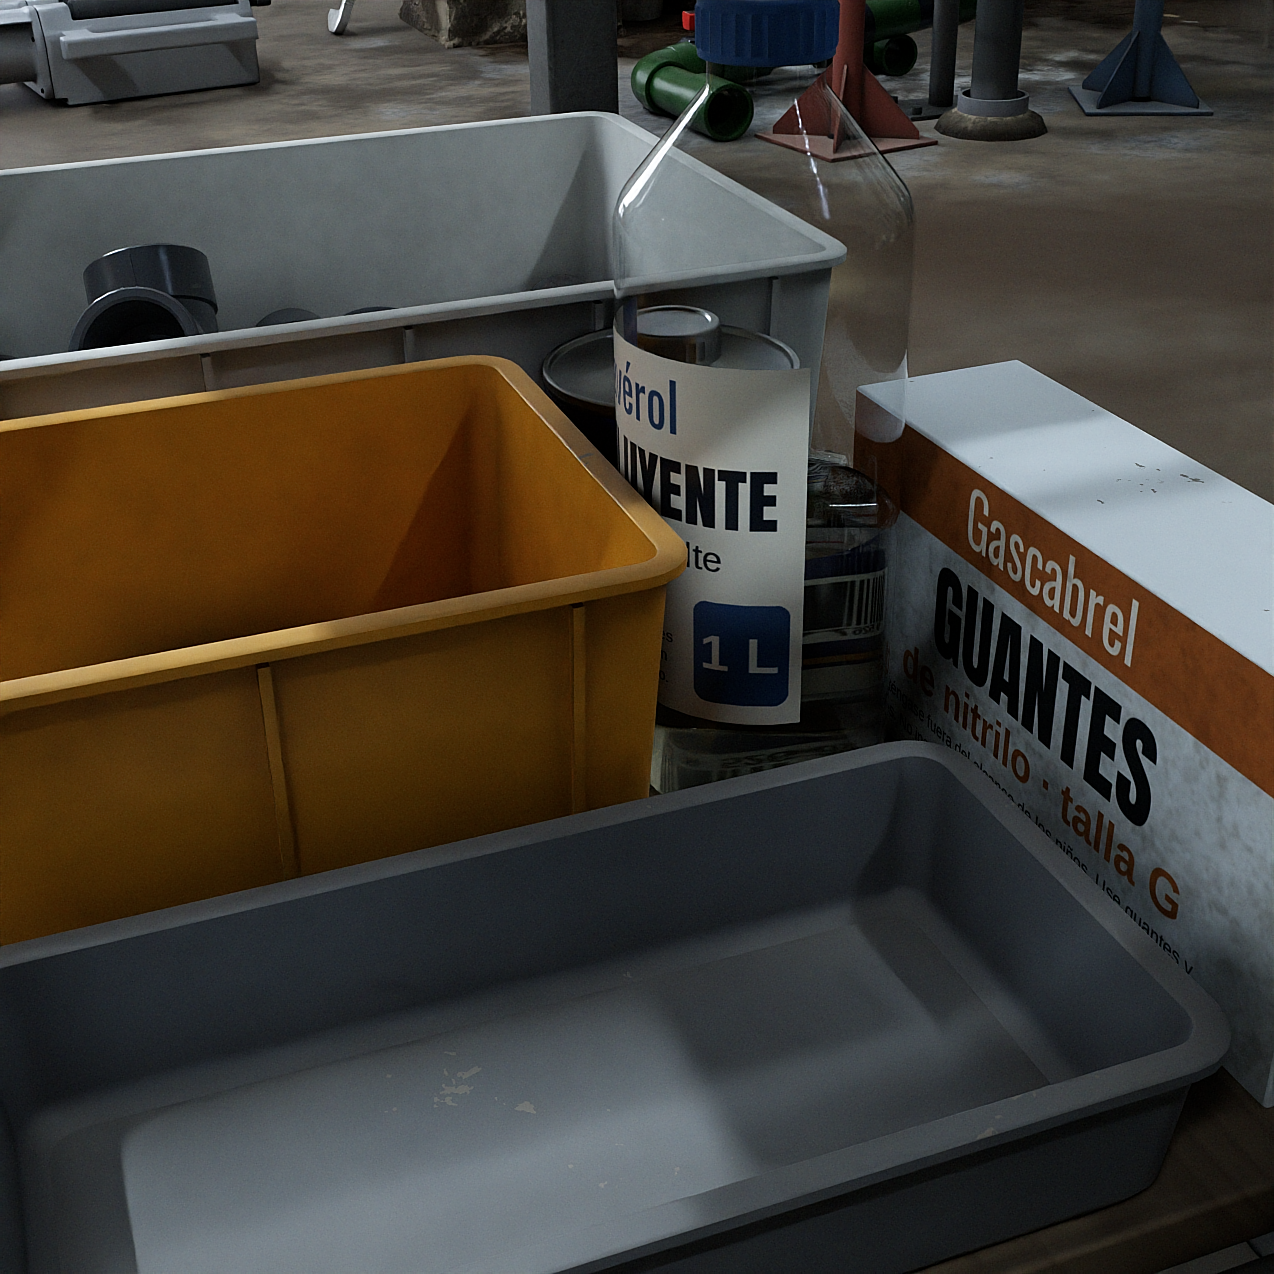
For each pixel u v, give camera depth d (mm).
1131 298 1655
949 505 509
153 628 579
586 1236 329
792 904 481
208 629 586
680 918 469
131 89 2545
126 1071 426
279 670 421
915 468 523
